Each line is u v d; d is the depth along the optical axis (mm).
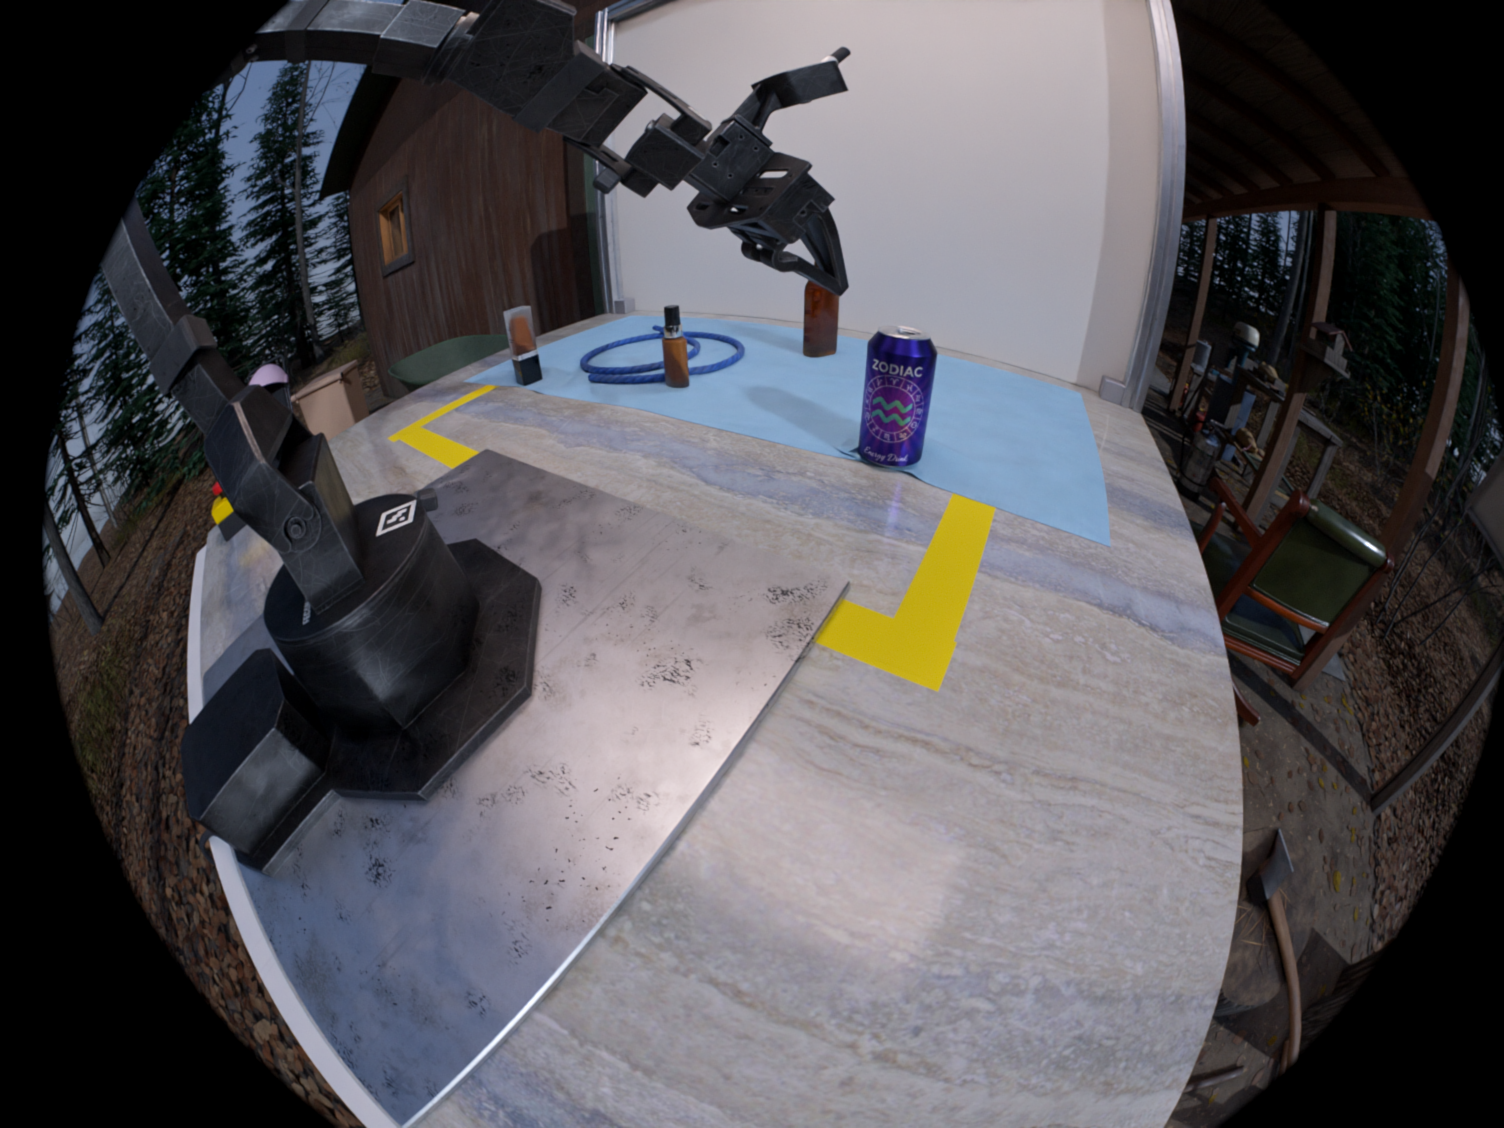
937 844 170
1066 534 345
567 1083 73
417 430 533
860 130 592
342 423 2146
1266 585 643
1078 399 620
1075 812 171
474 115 1260
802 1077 88
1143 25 189
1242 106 525
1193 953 90
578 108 150
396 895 117
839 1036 103
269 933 60
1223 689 210
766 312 912
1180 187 358
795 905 151
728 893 155
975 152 533
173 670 795
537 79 121
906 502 375
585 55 119
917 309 762
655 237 913
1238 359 2218
